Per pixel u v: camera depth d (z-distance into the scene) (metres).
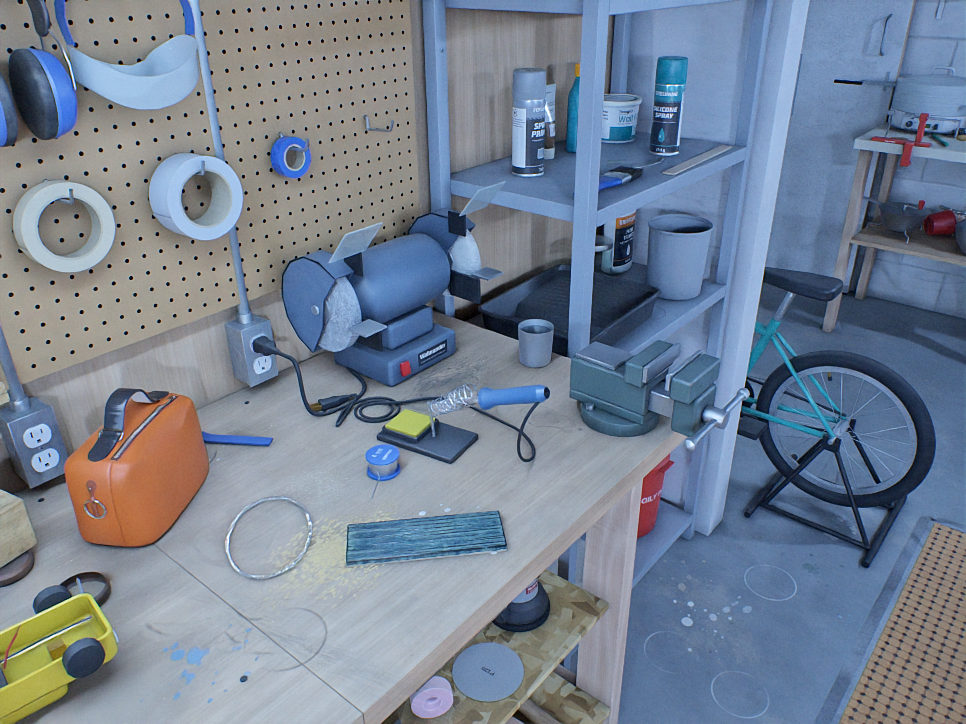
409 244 1.327
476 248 1.396
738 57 1.763
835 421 2.362
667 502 2.380
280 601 0.889
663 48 1.867
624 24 1.850
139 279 1.098
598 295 1.760
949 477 2.577
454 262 1.423
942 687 1.839
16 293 0.977
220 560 0.950
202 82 1.086
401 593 0.899
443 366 1.390
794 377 2.304
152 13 1.006
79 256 0.988
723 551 2.267
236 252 1.205
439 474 1.103
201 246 1.159
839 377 3.183
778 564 2.218
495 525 0.989
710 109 1.848
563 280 1.834
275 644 0.834
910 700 1.808
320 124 1.262
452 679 1.340
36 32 0.910
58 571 0.935
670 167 1.605
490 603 0.896
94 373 1.115
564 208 1.381
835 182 3.768
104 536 0.948
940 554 2.242
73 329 1.046
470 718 1.271
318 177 1.290
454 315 1.666
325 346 1.271
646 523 2.153
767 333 2.334
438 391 1.311
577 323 1.420
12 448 1.024
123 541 0.952
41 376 1.031
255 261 1.242
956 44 3.312
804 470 2.441
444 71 1.430
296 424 1.222
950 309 3.707
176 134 1.078
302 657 0.819
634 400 1.162
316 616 0.869
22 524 0.927
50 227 0.985
